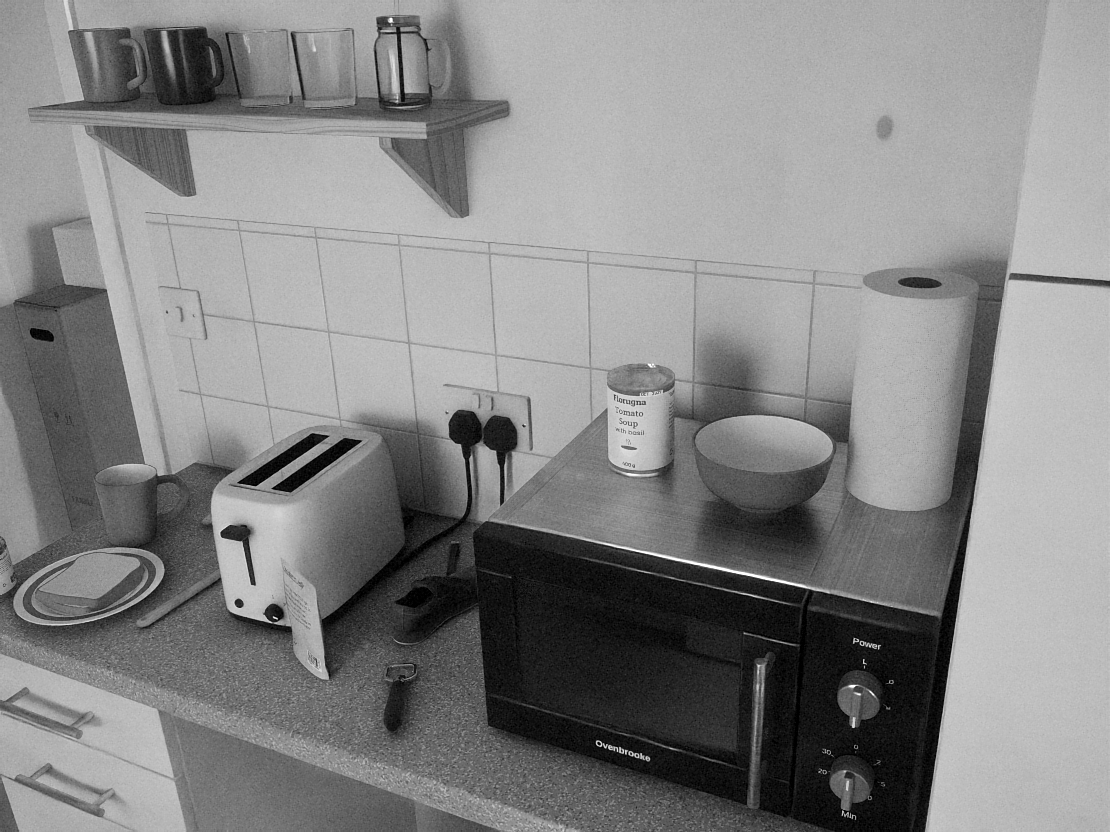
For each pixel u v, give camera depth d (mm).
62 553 1585
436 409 1575
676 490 1130
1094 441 683
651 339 1368
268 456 1433
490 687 1141
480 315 1473
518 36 1294
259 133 1529
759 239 1258
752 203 1245
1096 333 657
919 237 1175
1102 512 698
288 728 1198
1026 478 712
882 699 912
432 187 1330
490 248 1423
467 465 1560
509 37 1300
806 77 1163
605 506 1103
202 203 1631
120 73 1456
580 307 1397
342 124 1220
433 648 1330
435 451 1608
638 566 994
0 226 2706
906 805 958
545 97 1309
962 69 1091
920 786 1026
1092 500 698
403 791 1136
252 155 1551
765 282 1269
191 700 1253
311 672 1292
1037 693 769
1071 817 797
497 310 1457
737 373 1333
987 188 1125
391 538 1492
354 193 1496
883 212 1182
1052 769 788
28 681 1445
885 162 1160
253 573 1340
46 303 2665
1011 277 671
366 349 1591
